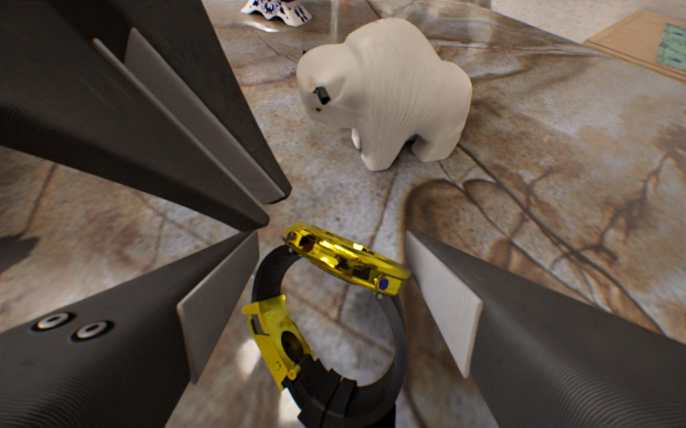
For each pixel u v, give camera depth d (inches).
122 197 6.49
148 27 2.05
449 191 7.57
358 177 7.61
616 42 18.66
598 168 8.83
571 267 6.35
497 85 11.98
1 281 5.06
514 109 10.77
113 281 5.24
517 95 11.54
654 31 21.23
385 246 6.27
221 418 4.11
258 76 10.66
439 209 7.12
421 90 5.92
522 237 6.78
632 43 18.83
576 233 7.01
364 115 6.09
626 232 7.18
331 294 5.45
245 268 3.22
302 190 7.12
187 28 2.28
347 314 5.23
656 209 7.84
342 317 5.19
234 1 15.89
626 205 7.84
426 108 6.31
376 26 5.18
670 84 13.74
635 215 7.61
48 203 6.21
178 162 2.06
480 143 9.13
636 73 14.27
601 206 7.72
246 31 13.30
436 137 7.47
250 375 4.48
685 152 9.88
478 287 2.15
